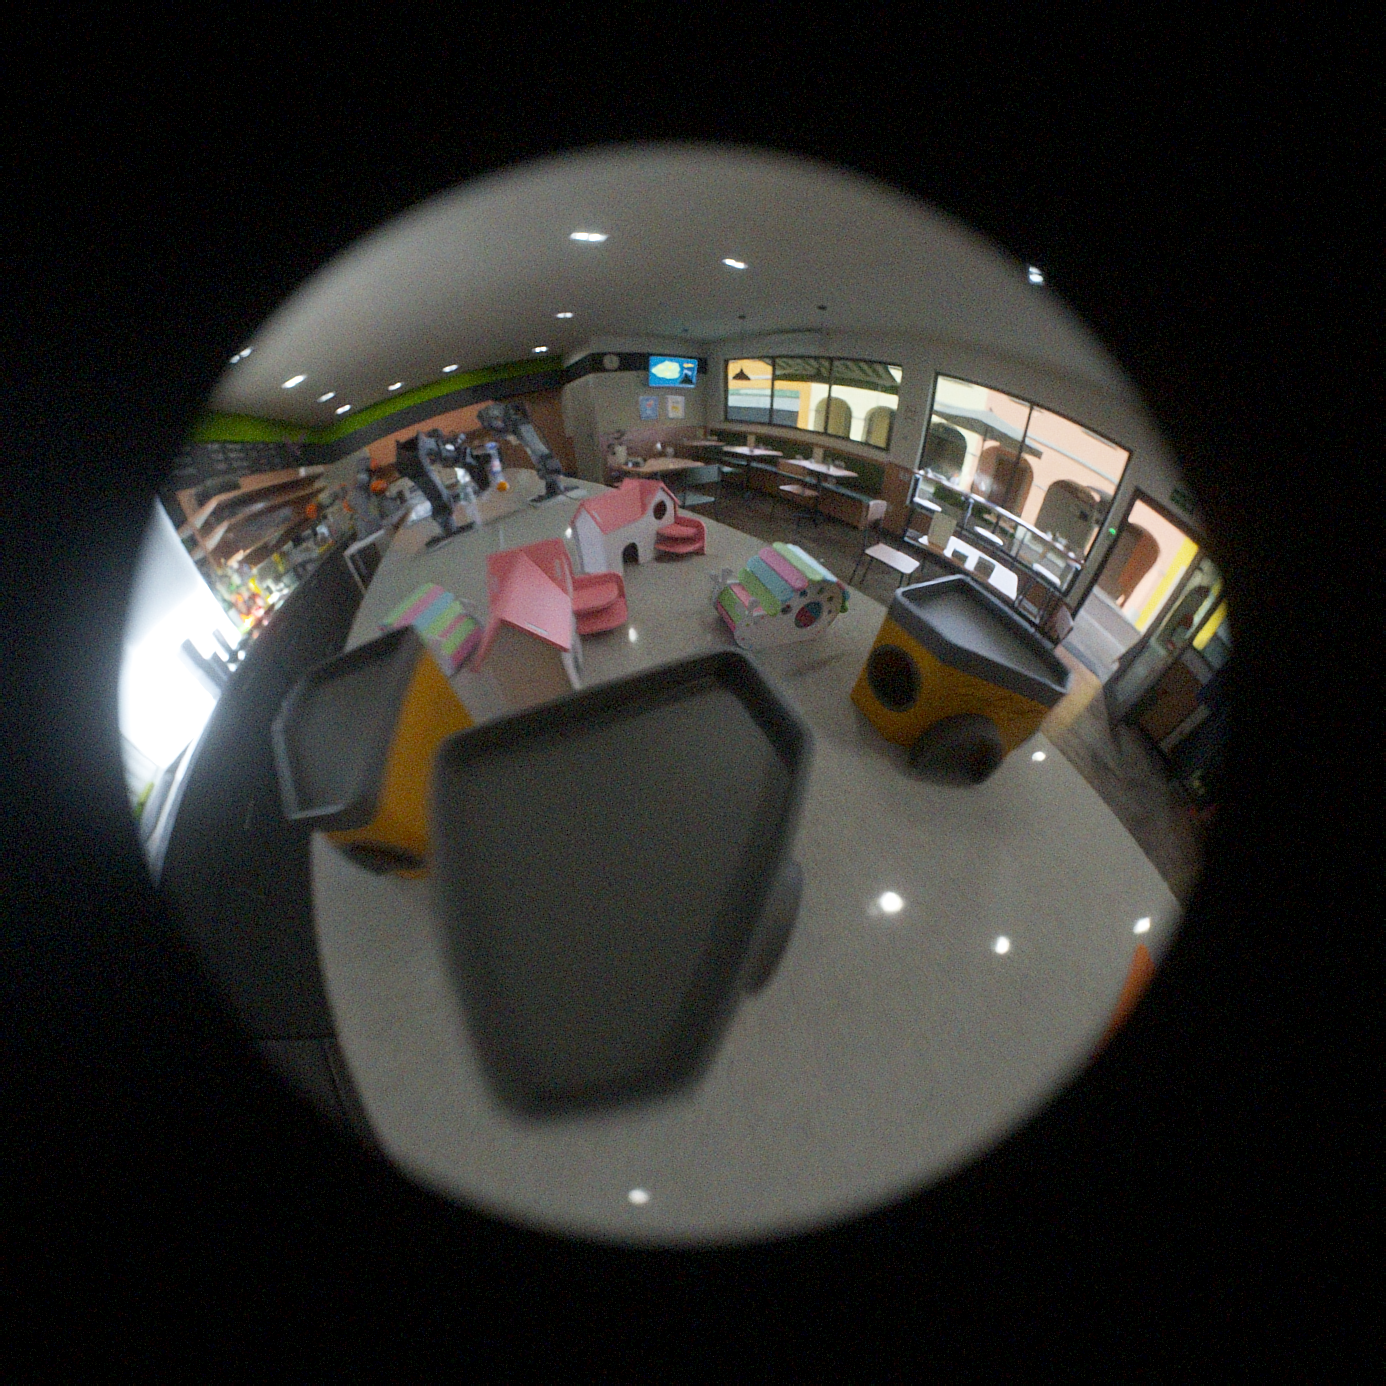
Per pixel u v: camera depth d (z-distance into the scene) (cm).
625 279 126.5
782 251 75.8
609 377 346.1
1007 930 15.2
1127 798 81.8
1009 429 189.2
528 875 13.0
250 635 68.3
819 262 79.3
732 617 40.6
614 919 11.9
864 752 31.0
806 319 195.3
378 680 22.5
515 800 15.7
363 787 13.8
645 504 52.1
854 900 21.3
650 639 43.7
